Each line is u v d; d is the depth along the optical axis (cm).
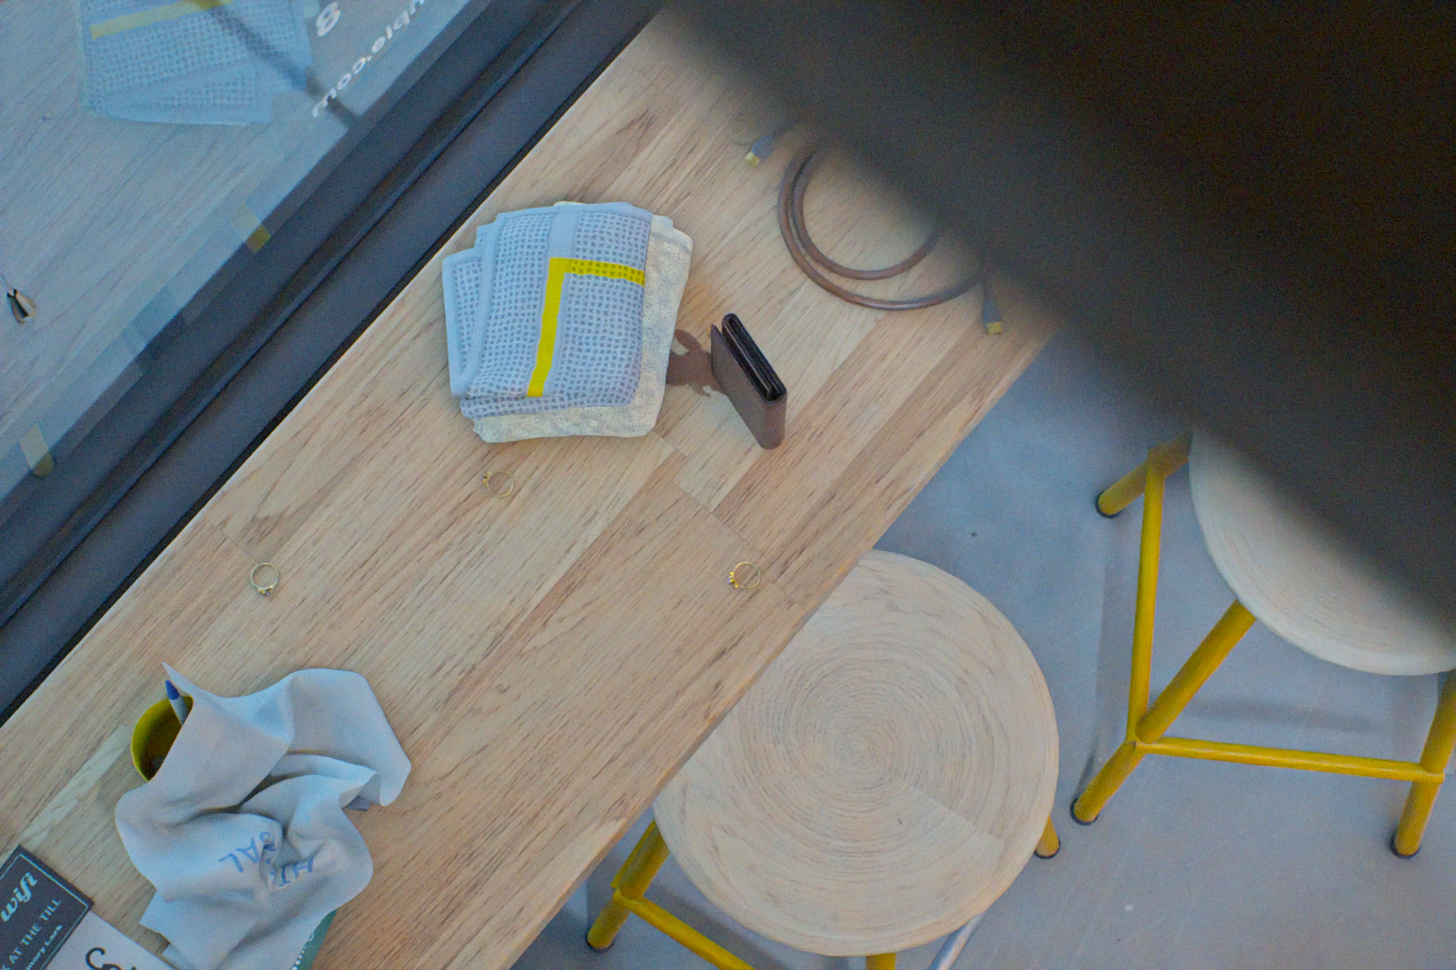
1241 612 277.8
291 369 252.5
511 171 258.7
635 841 337.5
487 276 244.2
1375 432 9.2
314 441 244.3
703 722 238.9
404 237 255.3
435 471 243.7
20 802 237.2
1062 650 342.8
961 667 266.8
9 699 245.8
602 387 239.4
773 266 247.9
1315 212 9.1
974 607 267.9
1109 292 9.7
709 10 10.2
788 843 263.1
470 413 241.0
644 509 243.0
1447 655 10.2
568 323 241.3
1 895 224.4
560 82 258.7
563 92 258.5
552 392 239.4
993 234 10.0
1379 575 10.1
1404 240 9.1
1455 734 300.7
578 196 249.3
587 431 242.9
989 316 10.7
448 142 256.6
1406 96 9.2
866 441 244.4
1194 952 334.7
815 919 261.3
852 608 268.0
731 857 262.6
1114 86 9.2
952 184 9.9
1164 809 338.5
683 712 239.0
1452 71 9.2
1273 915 335.7
